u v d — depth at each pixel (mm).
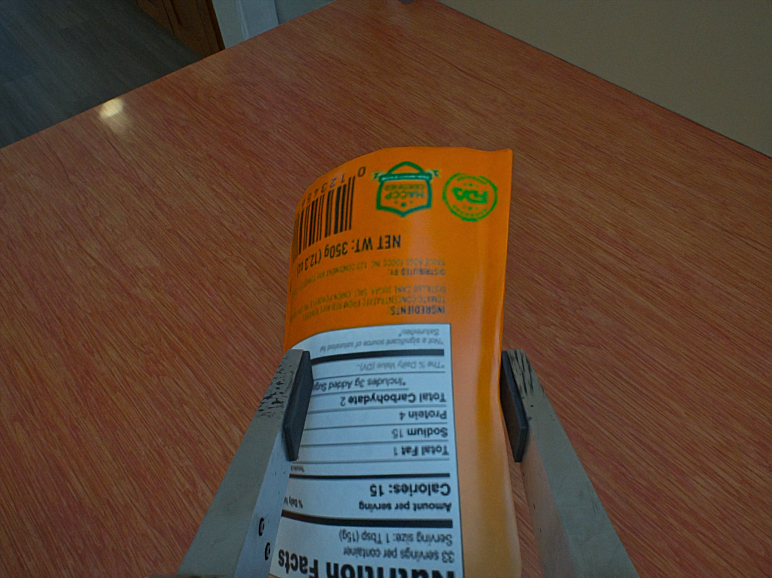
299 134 526
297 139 521
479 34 641
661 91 542
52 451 335
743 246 435
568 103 555
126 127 534
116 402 355
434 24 656
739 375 364
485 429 145
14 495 319
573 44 584
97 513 312
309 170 494
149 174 492
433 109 550
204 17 1566
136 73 1917
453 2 673
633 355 374
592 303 401
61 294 409
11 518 311
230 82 582
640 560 296
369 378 156
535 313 396
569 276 417
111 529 307
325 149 512
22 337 386
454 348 155
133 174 492
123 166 498
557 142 517
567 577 99
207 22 1570
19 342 383
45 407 353
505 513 134
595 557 95
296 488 166
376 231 172
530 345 380
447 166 177
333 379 161
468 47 623
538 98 561
